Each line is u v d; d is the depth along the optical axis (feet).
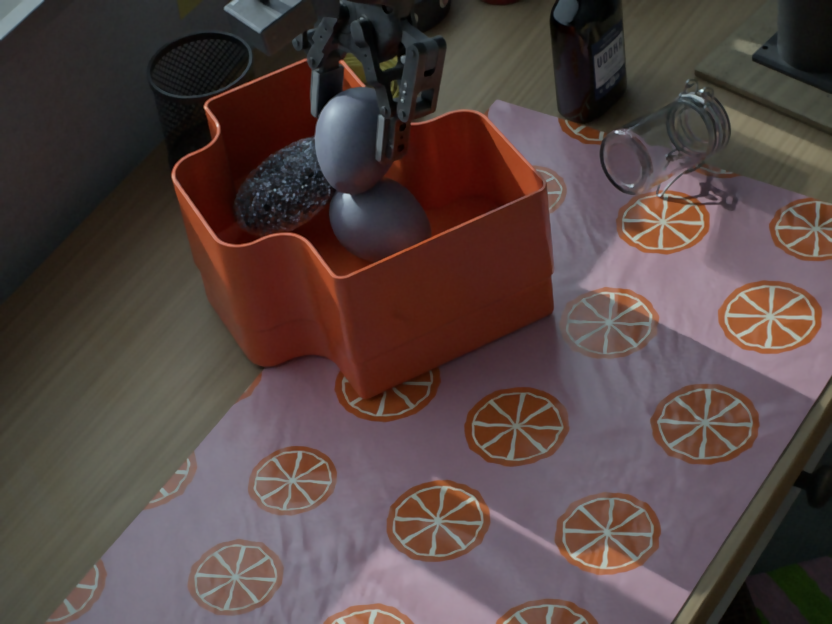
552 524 4.589
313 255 4.682
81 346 5.132
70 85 5.472
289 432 4.860
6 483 4.849
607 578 4.472
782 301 4.972
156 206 5.457
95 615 4.552
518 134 5.489
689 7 5.787
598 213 5.250
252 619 4.500
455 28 5.832
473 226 4.690
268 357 4.969
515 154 4.832
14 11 5.109
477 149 5.017
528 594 4.466
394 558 4.573
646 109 5.508
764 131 5.400
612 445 4.725
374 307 4.697
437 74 4.634
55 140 5.493
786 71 5.491
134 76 5.698
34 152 5.434
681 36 5.703
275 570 4.586
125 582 4.607
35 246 5.564
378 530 4.632
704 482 4.622
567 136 5.462
